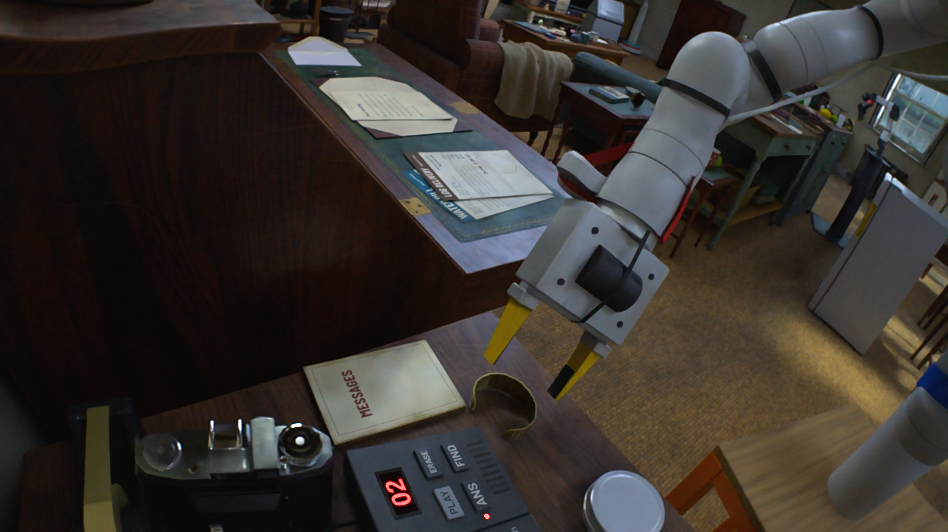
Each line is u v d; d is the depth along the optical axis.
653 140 0.422
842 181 5.663
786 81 0.410
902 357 2.384
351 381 0.436
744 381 1.814
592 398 1.557
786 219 3.299
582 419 0.480
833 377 2.003
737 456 0.587
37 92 0.212
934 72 4.386
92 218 0.284
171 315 0.381
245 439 0.265
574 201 0.435
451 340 0.519
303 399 0.414
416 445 0.376
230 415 0.379
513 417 0.461
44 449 0.284
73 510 0.261
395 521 0.316
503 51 2.323
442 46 2.322
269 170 0.364
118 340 0.356
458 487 0.359
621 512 0.376
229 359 0.455
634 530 0.364
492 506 0.356
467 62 2.246
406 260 0.528
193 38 0.258
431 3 2.254
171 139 0.296
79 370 0.340
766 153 2.236
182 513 0.261
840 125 3.132
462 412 0.451
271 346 0.482
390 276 0.528
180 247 0.351
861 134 5.410
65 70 0.212
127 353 0.369
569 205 0.438
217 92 0.298
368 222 0.462
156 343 0.386
